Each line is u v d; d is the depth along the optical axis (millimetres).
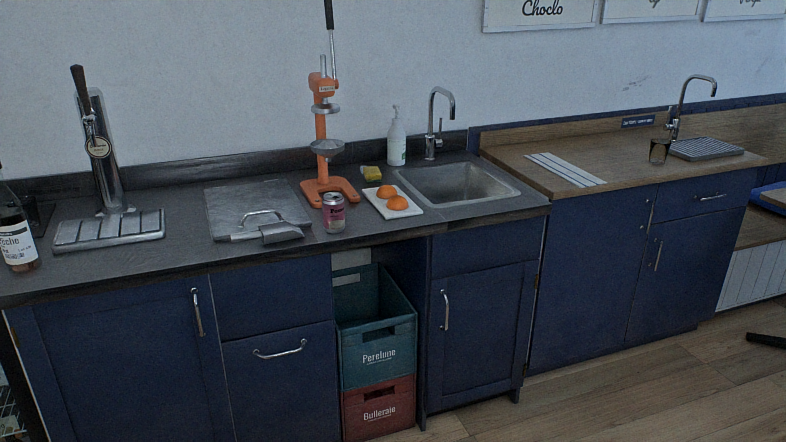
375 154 2277
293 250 1619
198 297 1595
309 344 1802
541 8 2280
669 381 2455
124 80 1857
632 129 2708
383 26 2092
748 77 2874
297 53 2021
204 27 1878
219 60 1937
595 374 2495
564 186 2040
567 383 2442
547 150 2415
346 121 2193
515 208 1863
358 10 2036
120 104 1882
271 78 2024
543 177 2122
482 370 2155
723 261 2543
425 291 1913
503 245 1927
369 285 2329
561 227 2098
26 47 1723
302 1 1955
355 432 2108
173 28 1846
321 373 1869
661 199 2231
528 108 2471
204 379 1716
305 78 2068
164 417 1726
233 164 2085
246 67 1978
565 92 2507
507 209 1855
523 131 2488
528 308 2097
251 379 1777
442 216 1805
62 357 1529
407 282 2073
